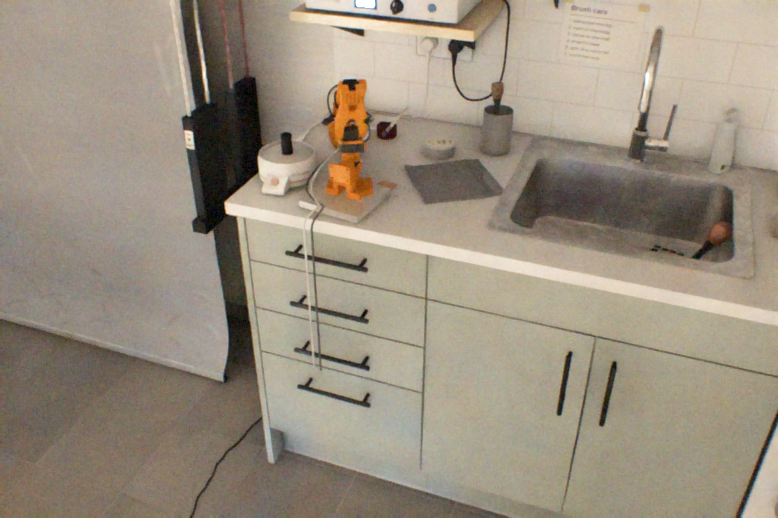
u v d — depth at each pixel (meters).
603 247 1.538
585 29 1.824
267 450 2.196
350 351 1.862
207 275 2.375
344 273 1.738
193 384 2.504
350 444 2.047
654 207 1.869
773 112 1.769
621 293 1.458
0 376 2.534
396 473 2.143
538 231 1.592
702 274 1.463
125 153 2.236
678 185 1.823
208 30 2.217
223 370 2.499
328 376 1.938
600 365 1.613
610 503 1.813
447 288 1.654
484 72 1.974
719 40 1.731
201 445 2.280
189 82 2.013
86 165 2.320
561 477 1.827
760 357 1.466
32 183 2.451
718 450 1.618
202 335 2.522
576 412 1.705
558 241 1.557
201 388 2.488
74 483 2.157
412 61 2.030
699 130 1.853
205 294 2.425
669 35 1.765
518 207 1.732
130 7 1.961
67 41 2.095
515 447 1.830
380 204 1.694
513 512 2.052
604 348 1.587
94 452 2.255
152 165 2.220
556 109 1.956
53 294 2.706
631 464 1.726
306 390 1.929
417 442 1.946
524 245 1.551
